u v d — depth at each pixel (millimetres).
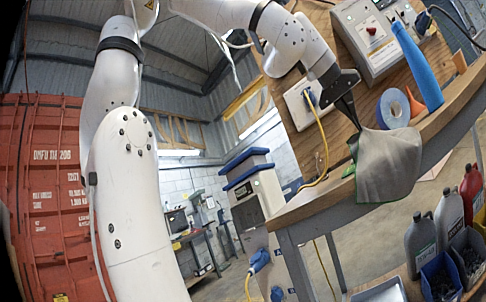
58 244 521
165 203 2948
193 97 5423
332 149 849
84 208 933
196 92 5394
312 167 909
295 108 908
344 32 678
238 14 246
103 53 145
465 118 158
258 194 774
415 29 441
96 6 1647
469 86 127
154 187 166
